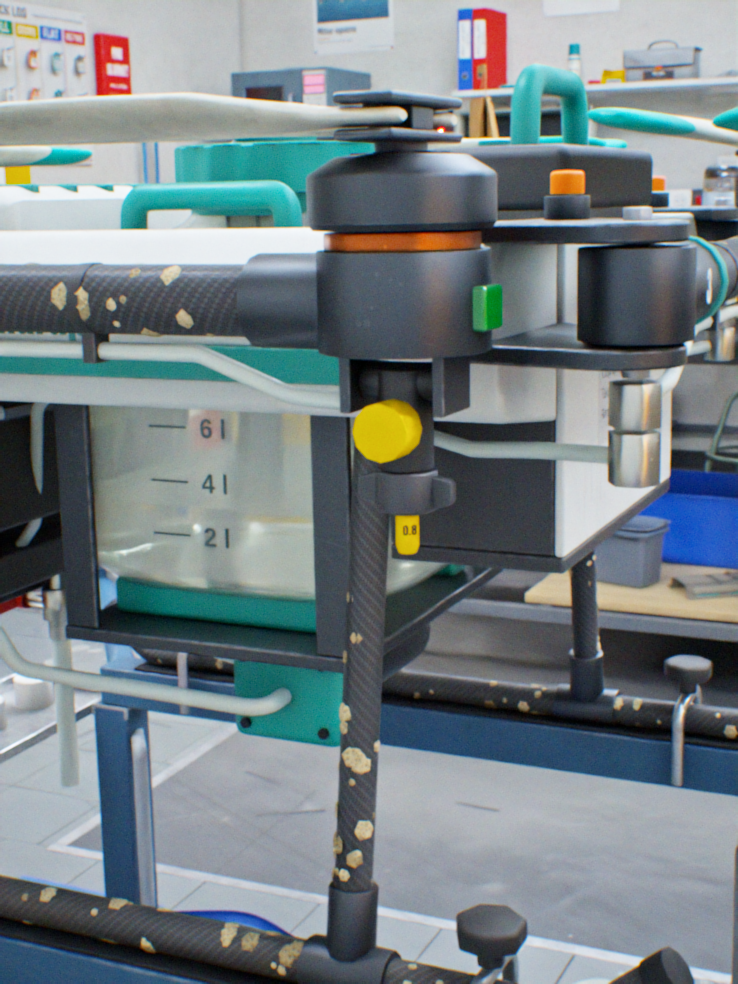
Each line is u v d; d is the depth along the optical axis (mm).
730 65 5444
